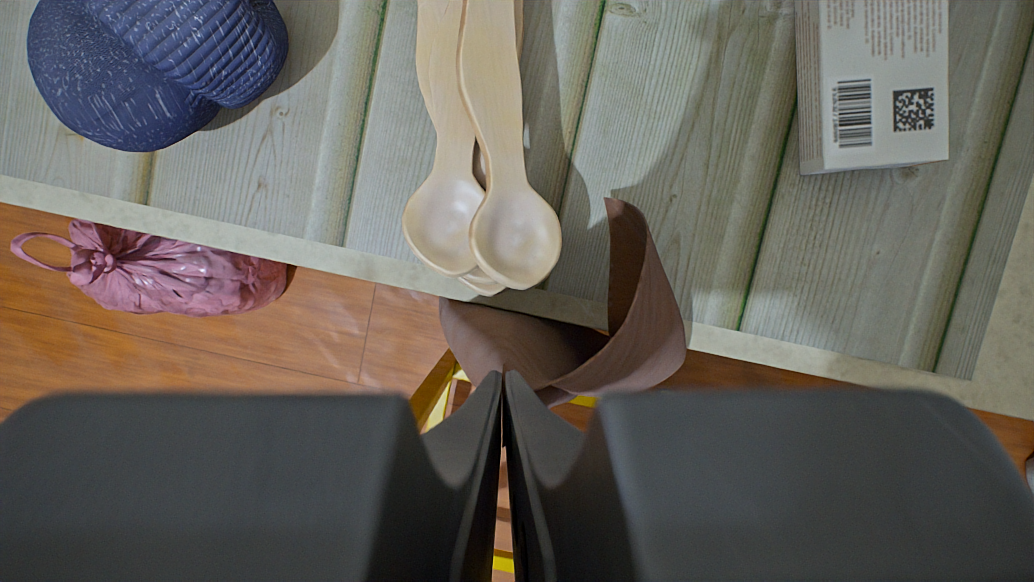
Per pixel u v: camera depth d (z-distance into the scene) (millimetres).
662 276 216
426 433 87
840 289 248
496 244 212
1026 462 1016
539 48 240
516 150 209
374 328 1027
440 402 902
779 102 240
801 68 233
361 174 247
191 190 250
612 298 248
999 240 244
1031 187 242
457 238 218
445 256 215
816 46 219
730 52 238
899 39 215
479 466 75
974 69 237
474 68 203
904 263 246
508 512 1058
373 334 1028
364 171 247
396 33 241
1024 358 250
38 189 253
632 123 242
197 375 1044
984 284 246
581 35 239
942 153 220
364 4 240
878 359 250
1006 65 236
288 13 241
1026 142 239
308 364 1037
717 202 245
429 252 214
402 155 246
